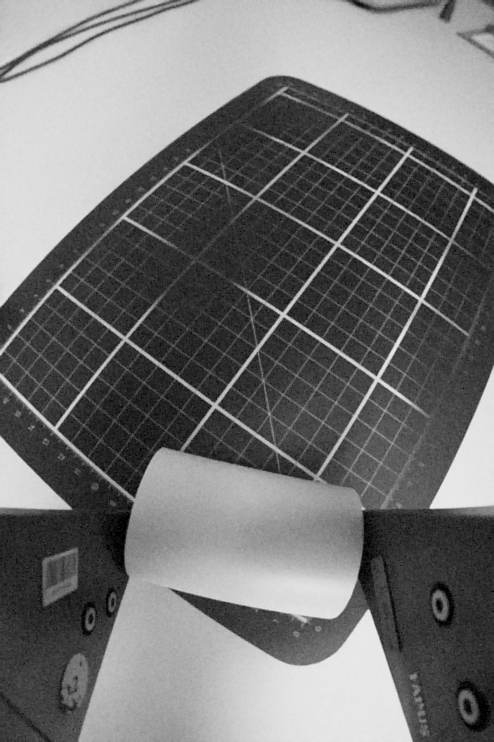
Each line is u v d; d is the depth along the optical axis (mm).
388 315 154
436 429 141
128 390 141
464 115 211
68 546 61
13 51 224
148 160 176
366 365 147
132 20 232
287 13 247
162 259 157
